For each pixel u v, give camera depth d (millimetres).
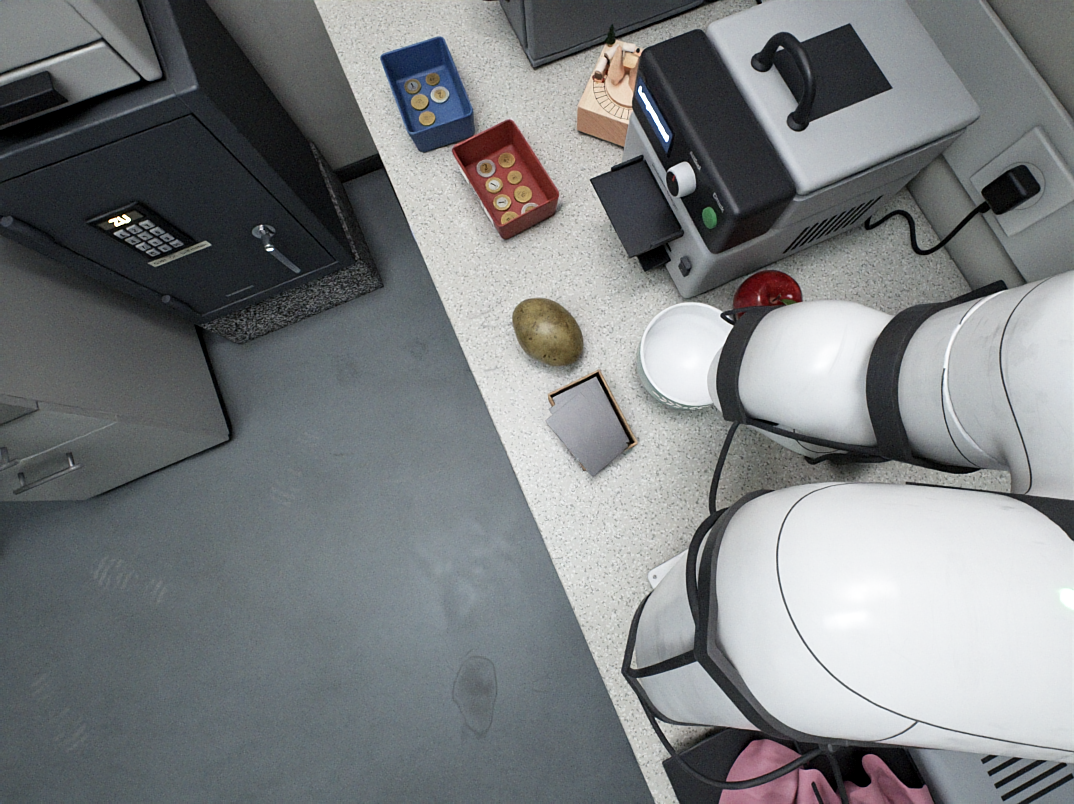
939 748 143
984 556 136
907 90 466
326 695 1370
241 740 1347
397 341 1563
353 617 1408
